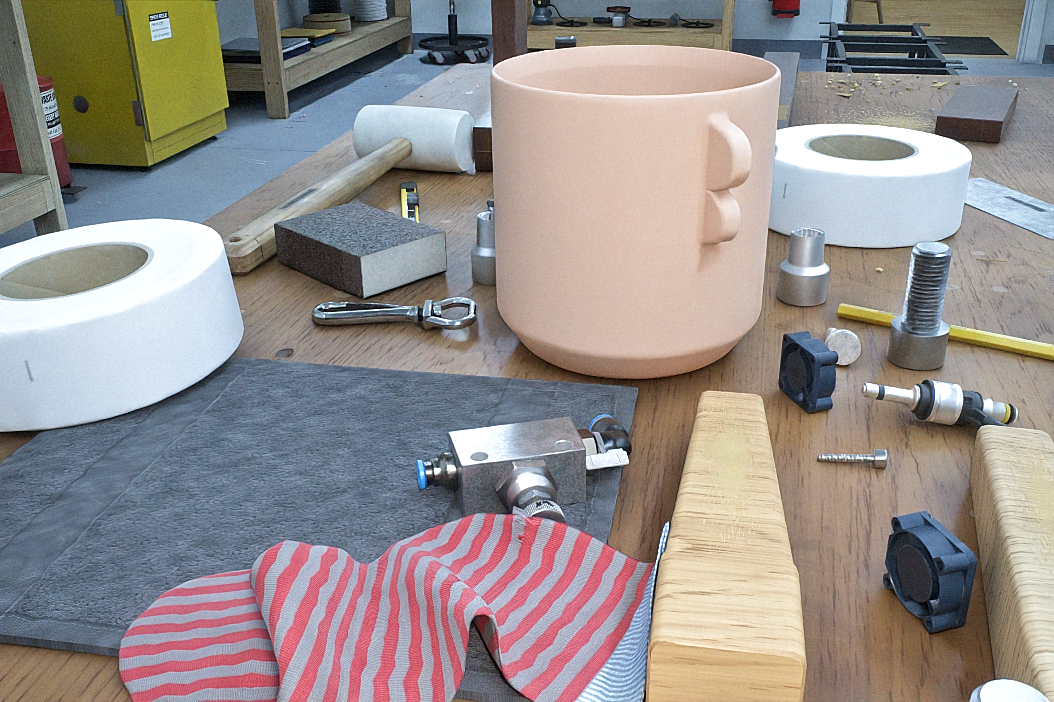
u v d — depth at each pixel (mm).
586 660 354
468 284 688
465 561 404
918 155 762
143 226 607
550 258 524
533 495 412
